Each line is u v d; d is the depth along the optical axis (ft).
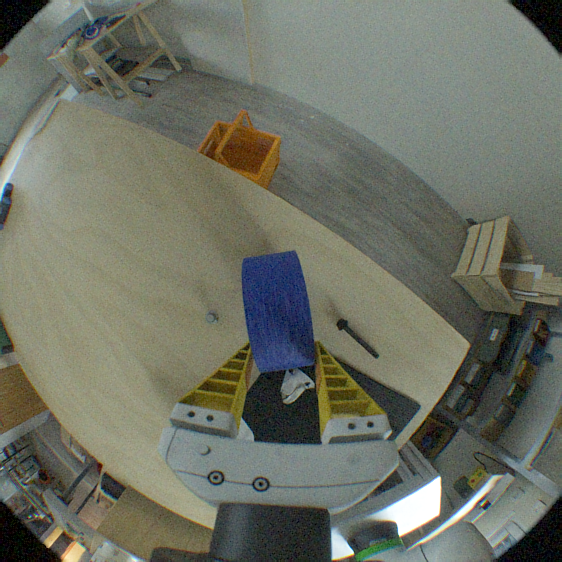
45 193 0.906
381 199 3.775
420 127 2.692
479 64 0.949
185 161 0.925
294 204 3.743
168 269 0.911
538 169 1.359
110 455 0.868
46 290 0.891
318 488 0.214
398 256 3.752
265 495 0.203
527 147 1.303
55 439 3.427
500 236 2.617
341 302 0.920
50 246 0.899
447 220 3.796
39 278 0.892
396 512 0.906
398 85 2.202
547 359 1.878
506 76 0.769
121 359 0.895
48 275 0.894
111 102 3.756
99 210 0.911
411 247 3.762
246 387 0.502
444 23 0.754
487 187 2.588
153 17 1.957
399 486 1.063
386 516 0.904
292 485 0.220
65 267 0.899
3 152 3.562
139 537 0.520
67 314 0.892
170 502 0.865
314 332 0.915
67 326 0.890
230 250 0.918
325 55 2.353
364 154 3.795
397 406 0.898
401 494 0.971
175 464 0.235
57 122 0.921
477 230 3.373
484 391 3.394
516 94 0.852
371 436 0.318
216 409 0.423
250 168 3.719
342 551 0.881
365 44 1.790
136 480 0.866
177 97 3.775
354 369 0.900
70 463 3.403
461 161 2.641
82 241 0.905
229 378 0.496
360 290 0.922
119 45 2.797
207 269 0.914
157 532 0.664
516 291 2.654
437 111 2.160
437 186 3.644
